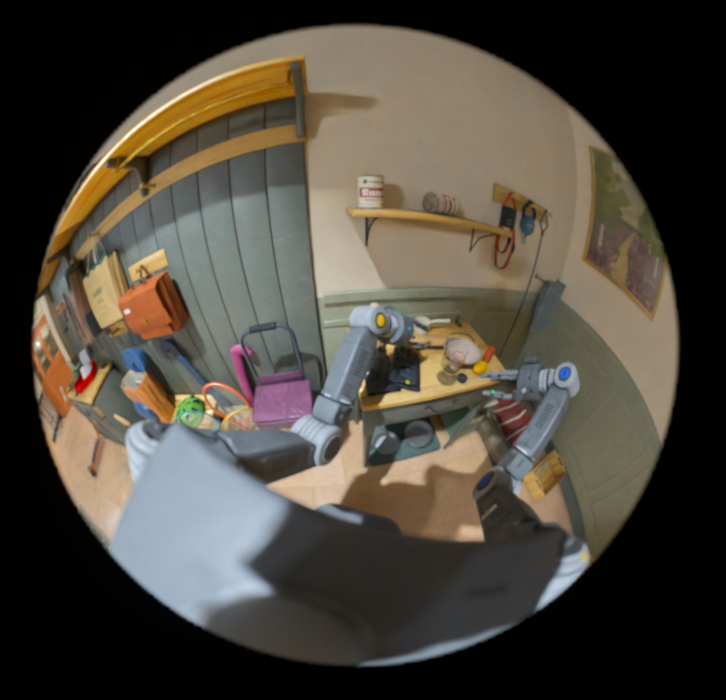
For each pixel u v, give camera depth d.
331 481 1.089
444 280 0.843
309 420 0.425
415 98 0.305
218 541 0.054
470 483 1.000
